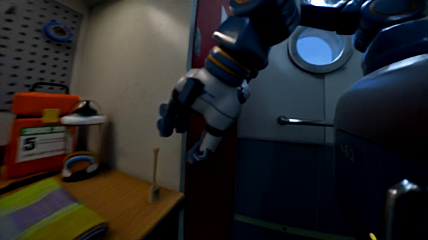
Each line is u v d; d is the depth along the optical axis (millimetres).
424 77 80
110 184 252
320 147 678
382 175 104
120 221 170
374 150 118
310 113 710
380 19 224
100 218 153
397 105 97
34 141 246
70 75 391
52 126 275
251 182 765
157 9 324
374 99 130
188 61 284
